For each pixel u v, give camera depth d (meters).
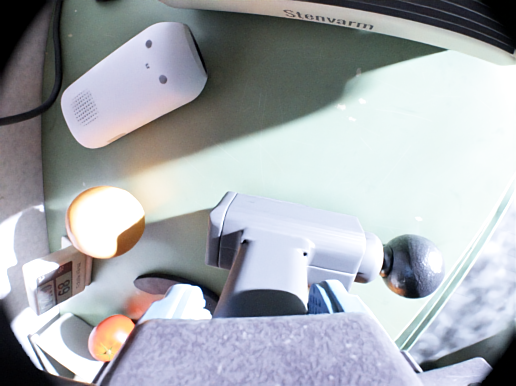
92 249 0.196
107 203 0.203
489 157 0.162
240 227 0.159
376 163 0.183
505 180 0.163
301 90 0.179
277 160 0.201
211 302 0.258
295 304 0.107
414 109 0.165
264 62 0.179
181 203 0.237
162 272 0.274
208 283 0.262
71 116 0.182
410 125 0.169
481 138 0.160
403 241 0.171
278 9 0.135
